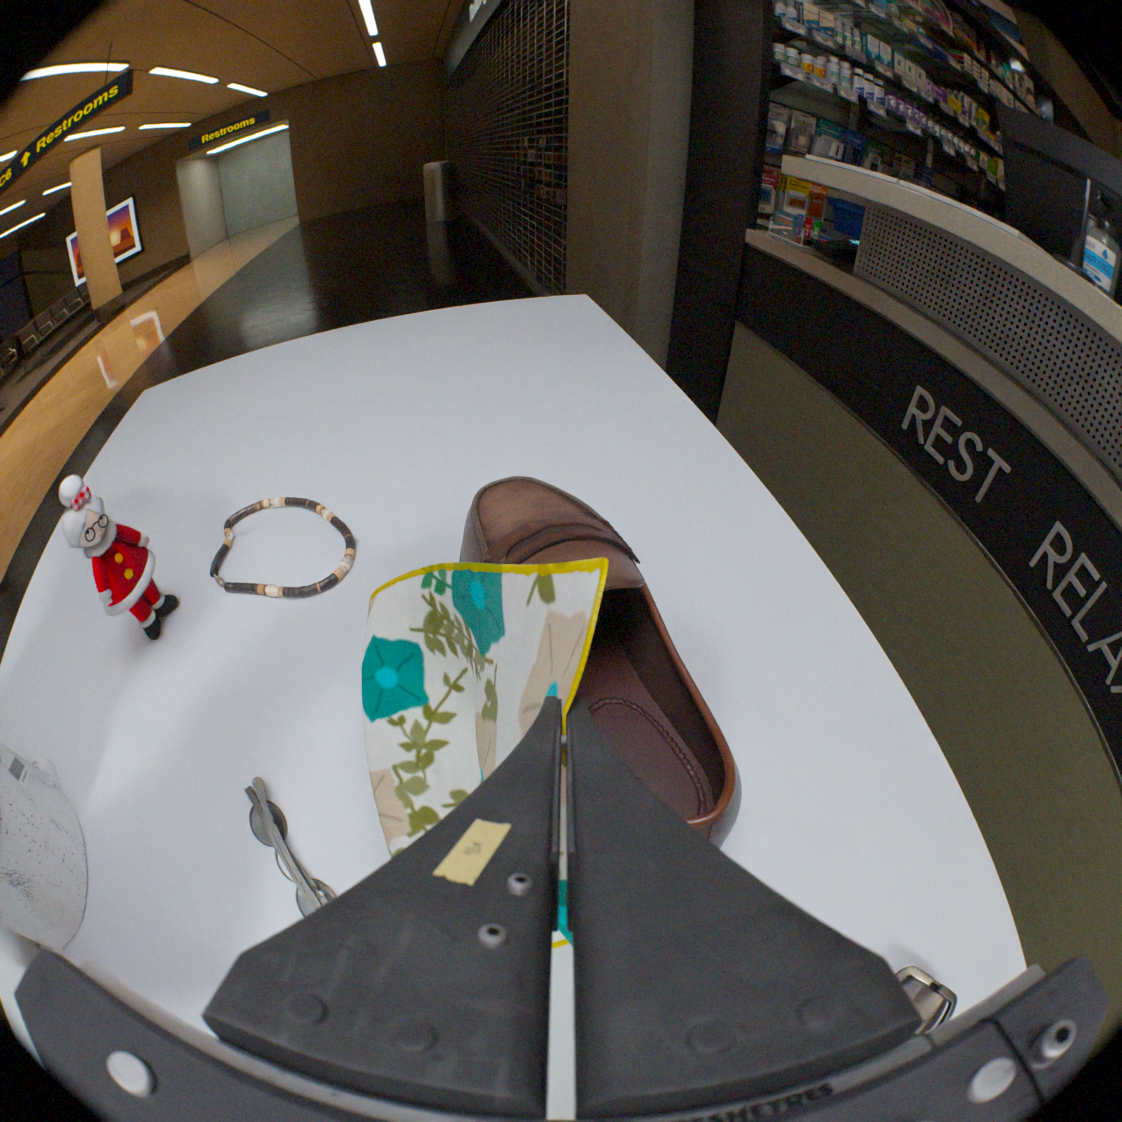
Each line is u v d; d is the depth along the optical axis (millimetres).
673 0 664
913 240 591
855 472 901
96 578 247
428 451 477
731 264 1092
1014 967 136
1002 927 163
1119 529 343
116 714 266
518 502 339
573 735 114
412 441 490
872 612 920
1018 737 547
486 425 508
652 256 1311
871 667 315
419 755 268
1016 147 373
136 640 314
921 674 791
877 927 192
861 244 714
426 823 239
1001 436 537
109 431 2192
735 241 1041
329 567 374
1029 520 513
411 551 386
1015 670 562
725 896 54
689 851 66
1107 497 354
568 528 290
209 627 329
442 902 54
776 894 54
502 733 202
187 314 3835
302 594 348
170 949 161
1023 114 289
